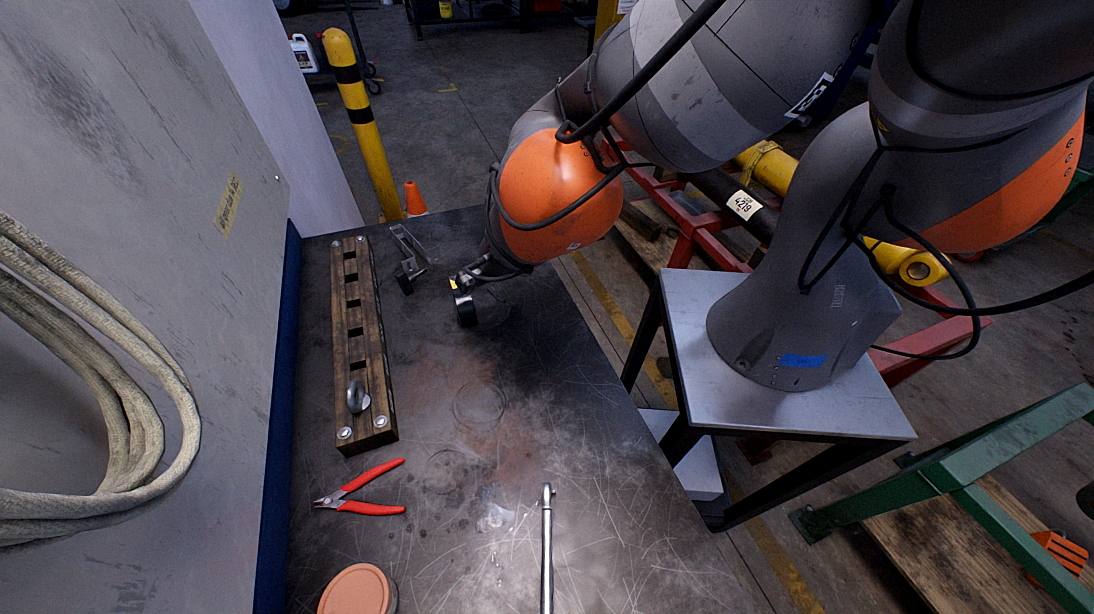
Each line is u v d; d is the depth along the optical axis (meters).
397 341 0.718
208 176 0.490
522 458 0.581
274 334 0.552
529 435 0.605
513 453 0.586
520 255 0.454
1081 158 1.812
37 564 0.202
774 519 1.301
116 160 0.339
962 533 1.094
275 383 0.587
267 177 0.698
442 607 0.460
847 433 0.620
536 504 0.539
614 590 0.476
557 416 0.628
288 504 0.526
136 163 0.363
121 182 0.337
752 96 0.225
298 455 0.574
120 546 0.248
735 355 0.683
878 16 0.213
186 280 0.389
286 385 0.619
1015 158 0.315
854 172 0.446
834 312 0.558
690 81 0.230
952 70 0.241
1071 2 0.162
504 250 0.465
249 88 0.868
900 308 0.605
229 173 0.551
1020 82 0.227
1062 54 0.189
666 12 0.226
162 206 0.384
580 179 0.342
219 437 0.373
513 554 0.498
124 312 0.228
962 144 0.305
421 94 3.691
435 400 0.640
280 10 5.354
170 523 0.291
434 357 0.697
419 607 0.460
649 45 0.238
